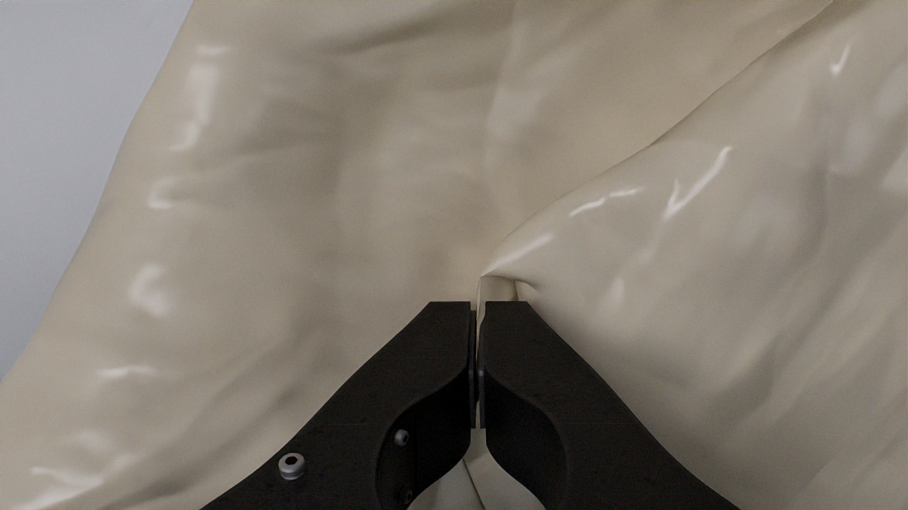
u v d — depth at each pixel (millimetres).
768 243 150
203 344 139
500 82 166
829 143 144
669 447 168
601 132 179
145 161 140
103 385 136
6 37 179
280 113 143
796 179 146
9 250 185
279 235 148
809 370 161
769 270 152
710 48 180
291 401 147
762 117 146
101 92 181
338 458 120
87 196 184
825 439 168
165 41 180
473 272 171
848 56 143
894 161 145
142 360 137
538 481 139
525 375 136
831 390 163
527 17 162
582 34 169
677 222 149
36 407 138
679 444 168
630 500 111
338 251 155
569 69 172
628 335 157
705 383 161
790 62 147
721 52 181
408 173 163
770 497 172
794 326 157
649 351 158
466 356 141
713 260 151
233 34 138
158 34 180
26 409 138
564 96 174
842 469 171
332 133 151
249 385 143
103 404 136
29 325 187
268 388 145
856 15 145
